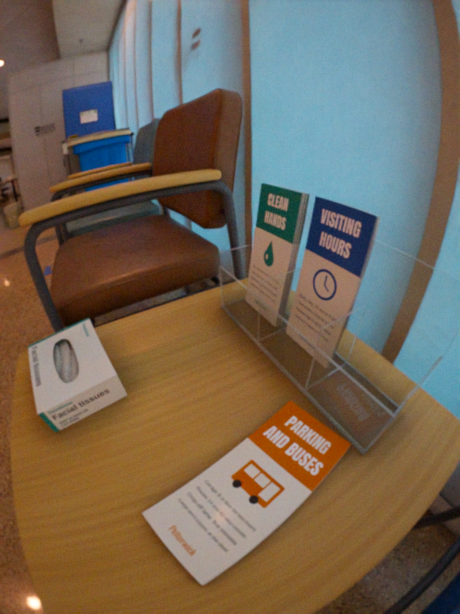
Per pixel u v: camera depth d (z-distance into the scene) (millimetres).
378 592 268
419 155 314
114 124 2444
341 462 237
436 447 226
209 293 521
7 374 835
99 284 524
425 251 370
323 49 350
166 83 1063
